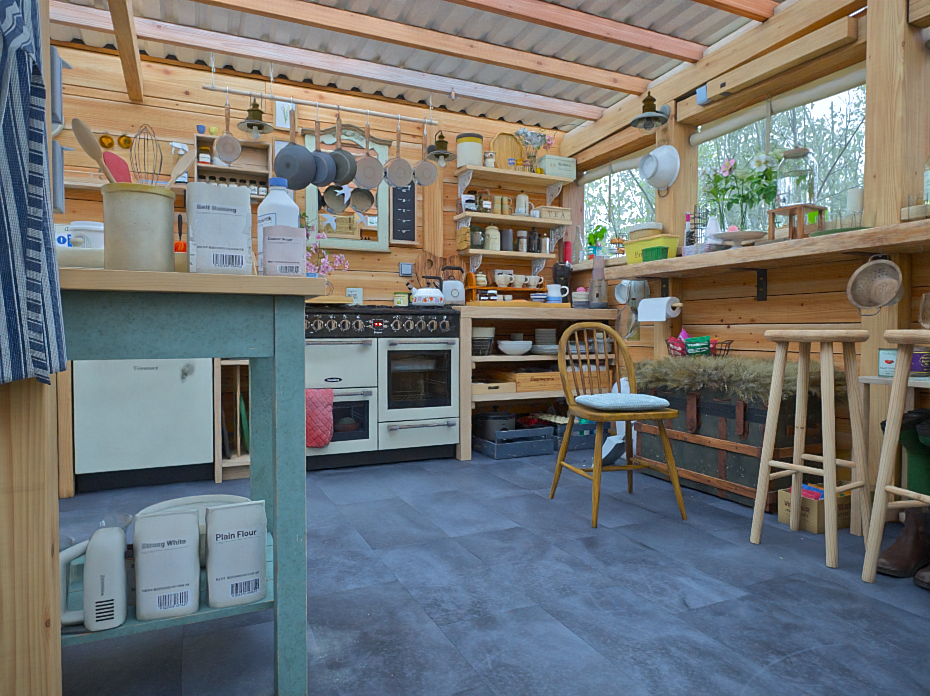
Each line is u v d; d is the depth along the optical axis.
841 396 2.610
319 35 3.163
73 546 1.154
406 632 1.540
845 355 2.108
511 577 1.884
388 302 4.023
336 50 3.319
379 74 3.464
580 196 4.589
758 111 3.104
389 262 4.018
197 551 1.228
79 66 3.254
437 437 3.523
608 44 3.312
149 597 1.184
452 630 1.550
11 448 0.914
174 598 1.200
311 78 3.758
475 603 1.704
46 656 0.940
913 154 2.415
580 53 3.405
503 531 2.317
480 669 1.372
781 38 2.852
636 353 3.919
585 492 2.878
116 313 1.096
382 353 3.369
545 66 3.416
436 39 3.133
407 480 3.106
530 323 4.492
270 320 1.210
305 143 3.739
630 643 1.487
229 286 1.136
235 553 1.248
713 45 3.256
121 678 1.335
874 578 1.844
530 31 3.168
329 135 3.798
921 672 1.362
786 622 1.595
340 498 2.771
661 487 2.971
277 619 1.224
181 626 1.570
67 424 2.768
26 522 0.924
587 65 3.538
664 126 3.554
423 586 1.817
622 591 1.784
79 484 2.875
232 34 3.130
